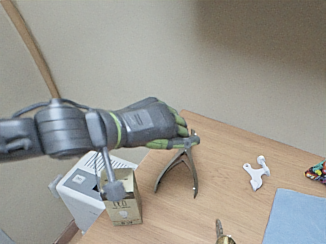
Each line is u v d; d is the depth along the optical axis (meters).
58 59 0.900
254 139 0.792
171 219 0.655
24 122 0.376
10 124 0.371
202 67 0.725
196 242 0.630
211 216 0.665
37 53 0.875
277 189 0.706
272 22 0.585
